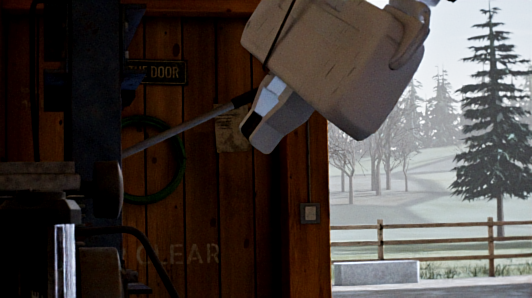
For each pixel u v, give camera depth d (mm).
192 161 4567
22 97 4437
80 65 2066
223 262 4560
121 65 2085
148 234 4503
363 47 634
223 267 4559
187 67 4586
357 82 626
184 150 4507
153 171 4528
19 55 4448
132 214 4494
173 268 4514
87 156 2056
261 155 4629
